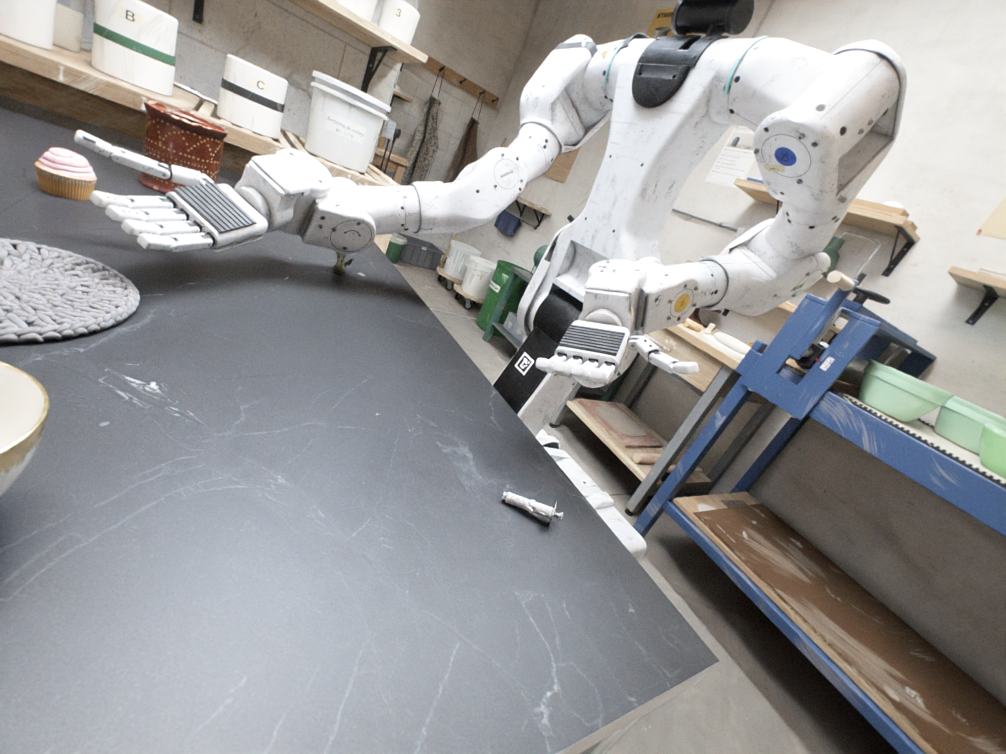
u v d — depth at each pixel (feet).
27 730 0.547
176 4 4.313
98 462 0.902
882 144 1.875
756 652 4.673
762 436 6.403
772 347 4.393
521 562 1.130
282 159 1.963
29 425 0.738
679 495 7.156
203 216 1.674
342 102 3.879
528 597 1.040
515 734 0.766
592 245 2.558
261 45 4.746
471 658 0.854
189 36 4.469
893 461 3.588
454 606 0.940
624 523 3.576
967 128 5.049
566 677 0.899
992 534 4.520
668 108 2.144
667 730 3.494
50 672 0.601
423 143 12.880
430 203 2.389
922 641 4.574
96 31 3.149
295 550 0.906
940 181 5.180
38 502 0.787
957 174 5.069
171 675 0.649
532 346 2.892
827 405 4.000
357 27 4.408
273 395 1.323
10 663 0.593
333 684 0.723
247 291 1.872
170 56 3.394
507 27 12.602
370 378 1.643
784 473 6.115
